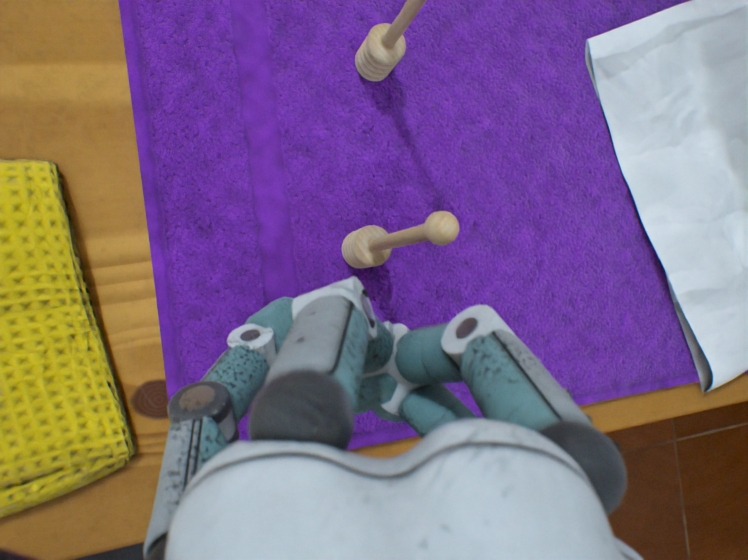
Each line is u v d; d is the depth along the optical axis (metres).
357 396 0.111
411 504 0.086
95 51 0.266
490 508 0.081
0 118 0.254
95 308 0.264
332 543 0.080
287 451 0.090
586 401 0.337
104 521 0.264
